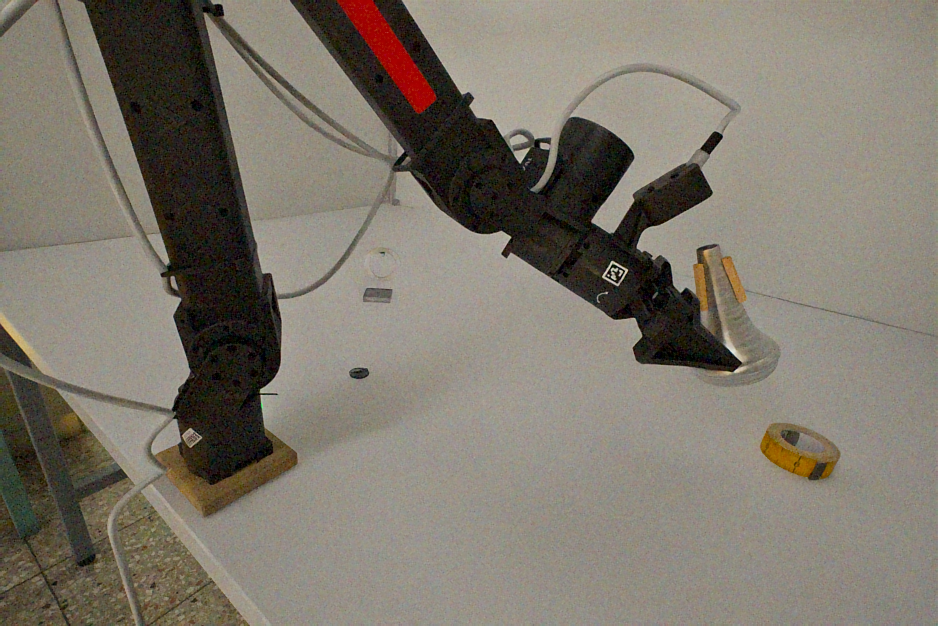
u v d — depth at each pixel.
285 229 1.110
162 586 1.038
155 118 0.255
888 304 0.831
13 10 0.212
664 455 0.450
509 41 1.123
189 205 0.277
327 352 0.582
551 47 1.065
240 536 0.329
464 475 0.404
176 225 0.281
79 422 1.452
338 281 0.815
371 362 0.568
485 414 0.489
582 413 0.504
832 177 0.828
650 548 0.348
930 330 0.808
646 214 0.350
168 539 1.146
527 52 1.103
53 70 0.798
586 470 0.422
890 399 0.588
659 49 0.935
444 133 0.305
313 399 0.488
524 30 1.093
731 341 0.366
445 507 0.369
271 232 1.076
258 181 1.143
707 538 0.361
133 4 0.234
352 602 0.292
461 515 0.363
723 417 0.519
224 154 0.276
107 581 1.040
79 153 0.858
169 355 0.545
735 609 0.309
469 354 0.608
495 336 0.663
